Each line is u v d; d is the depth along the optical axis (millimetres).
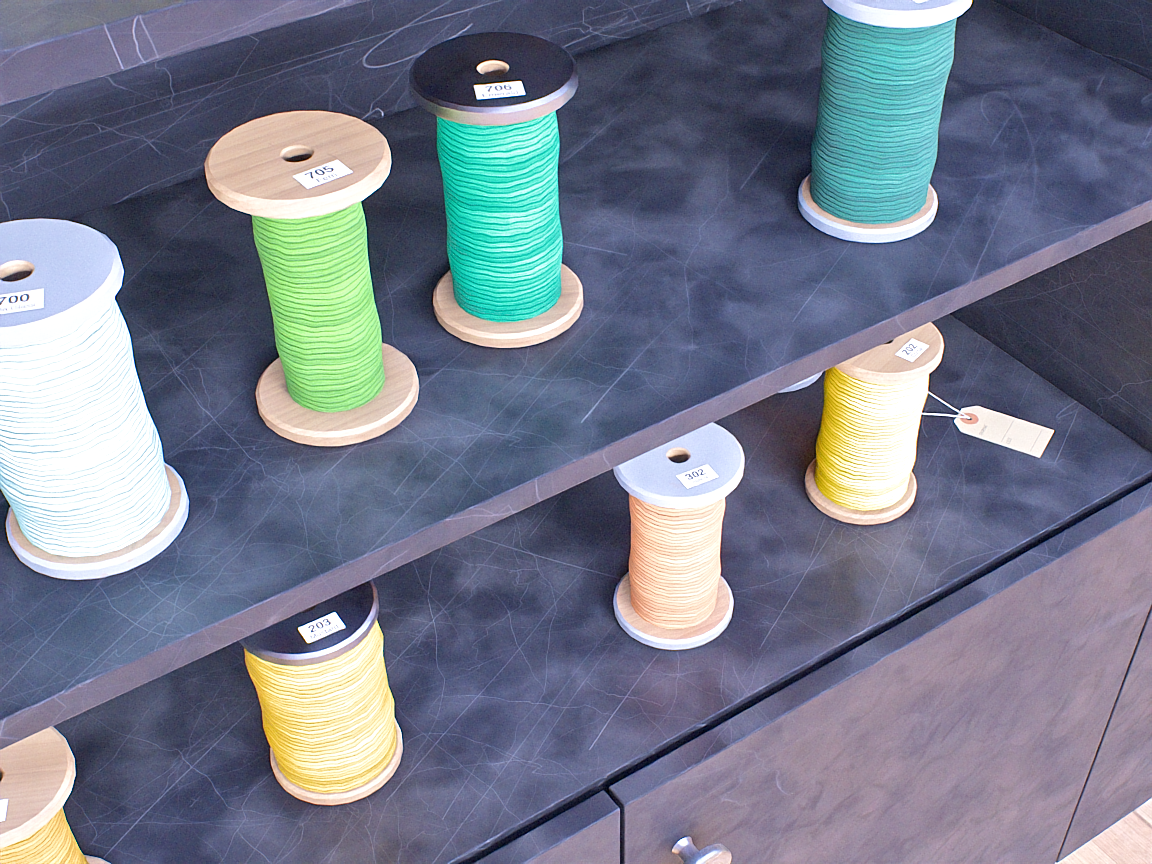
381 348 757
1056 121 980
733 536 1099
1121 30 1024
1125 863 1597
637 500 955
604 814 926
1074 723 1310
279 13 510
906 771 1156
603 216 901
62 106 860
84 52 480
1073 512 1115
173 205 912
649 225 894
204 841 912
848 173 856
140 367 798
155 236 888
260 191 656
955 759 1200
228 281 855
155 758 957
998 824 1353
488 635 1030
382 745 922
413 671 1008
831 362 819
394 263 867
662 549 968
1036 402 1207
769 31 1073
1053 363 1214
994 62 1038
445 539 722
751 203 911
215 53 895
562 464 741
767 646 1022
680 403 775
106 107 876
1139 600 1225
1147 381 1137
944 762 1190
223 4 497
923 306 838
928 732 1136
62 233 633
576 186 926
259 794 936
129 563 686
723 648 1021
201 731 972
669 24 1083
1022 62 1038
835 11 796
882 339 834
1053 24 1070
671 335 816
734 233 887
